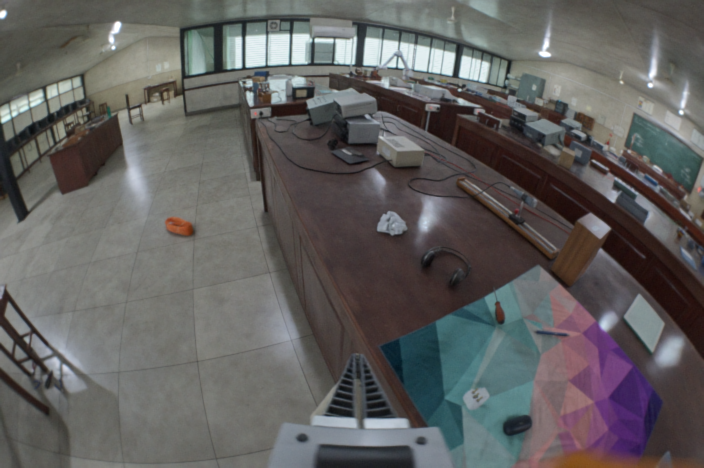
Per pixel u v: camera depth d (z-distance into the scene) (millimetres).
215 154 3726
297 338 1536
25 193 2534
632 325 592
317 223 980
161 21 3728
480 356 580
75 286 1446
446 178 1383
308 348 1489
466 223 1056
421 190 1249
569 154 1860
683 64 1200
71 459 433
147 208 2475
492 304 718
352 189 1202
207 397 1128
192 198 2695
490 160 2717
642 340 529
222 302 1676
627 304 684
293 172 1303
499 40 6659
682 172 3809
